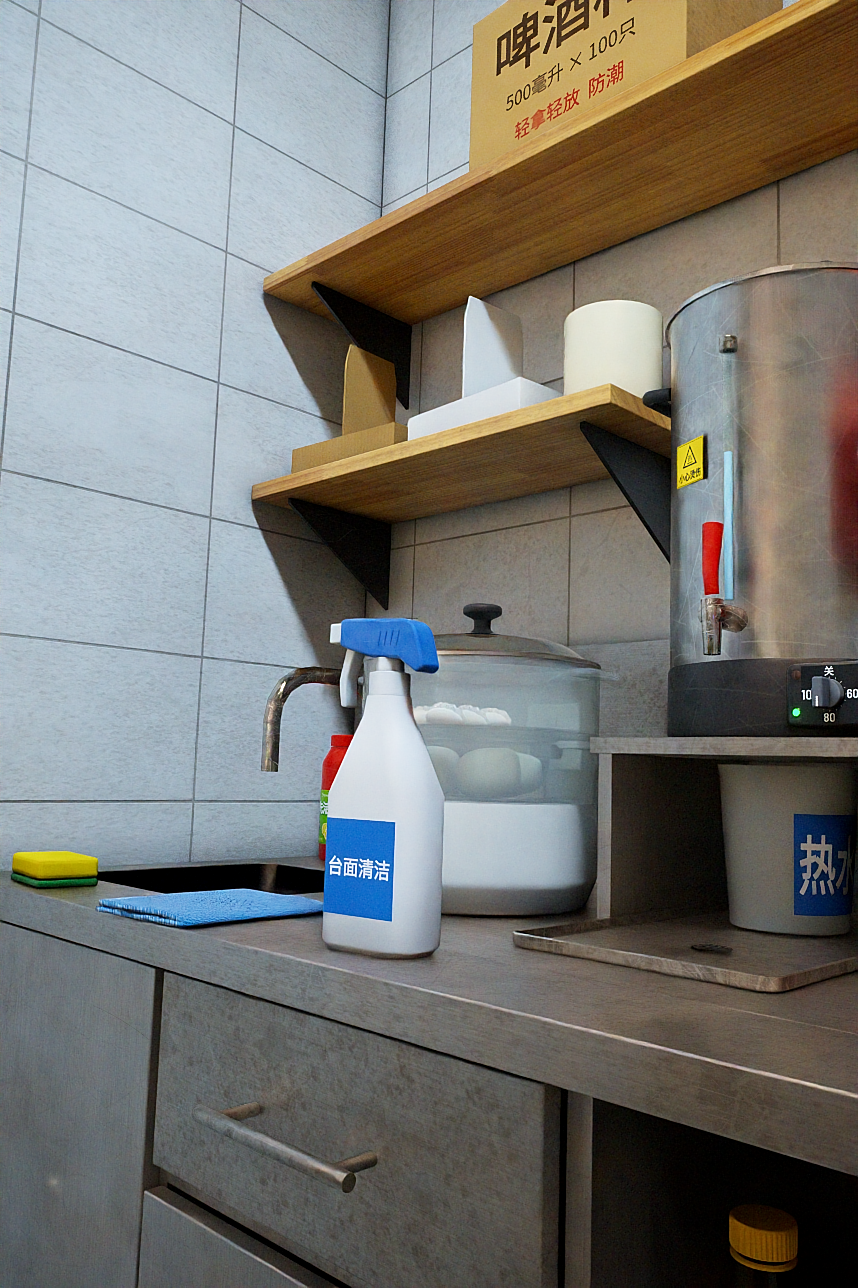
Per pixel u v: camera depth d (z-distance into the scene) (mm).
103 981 929
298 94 1626
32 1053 1009
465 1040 609
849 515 850
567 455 1242
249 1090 765
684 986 669
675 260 1311
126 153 1398
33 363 1284
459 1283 607
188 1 1486
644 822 968
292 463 1520
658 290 1324
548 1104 583
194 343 1457
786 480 863
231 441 1492
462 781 1010
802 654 841
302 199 1618
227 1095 783
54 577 1287
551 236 1352
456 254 1407
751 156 1164
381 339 1589
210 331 1478
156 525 1395
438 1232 623
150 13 1439
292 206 1602
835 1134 454
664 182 1221
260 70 1574
